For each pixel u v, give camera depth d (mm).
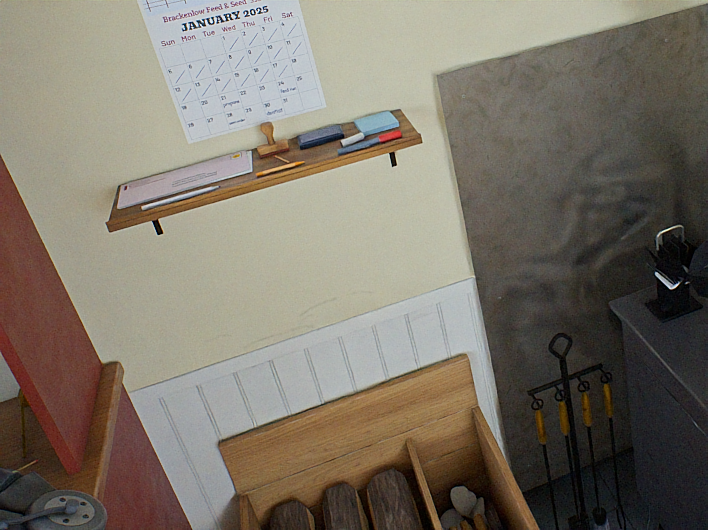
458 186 1627
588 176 1732
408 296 1727
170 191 1338
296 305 1638
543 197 1712
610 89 1664
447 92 1537
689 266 1451
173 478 1698
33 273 1308
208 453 1705
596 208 1774
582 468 2110
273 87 1445
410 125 1453
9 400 1472
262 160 1413
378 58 1495
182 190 1341
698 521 1508
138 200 1325
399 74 1522
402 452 1848
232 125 1446
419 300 1732
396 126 1457
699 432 1381
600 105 1671
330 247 1615
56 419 1227
